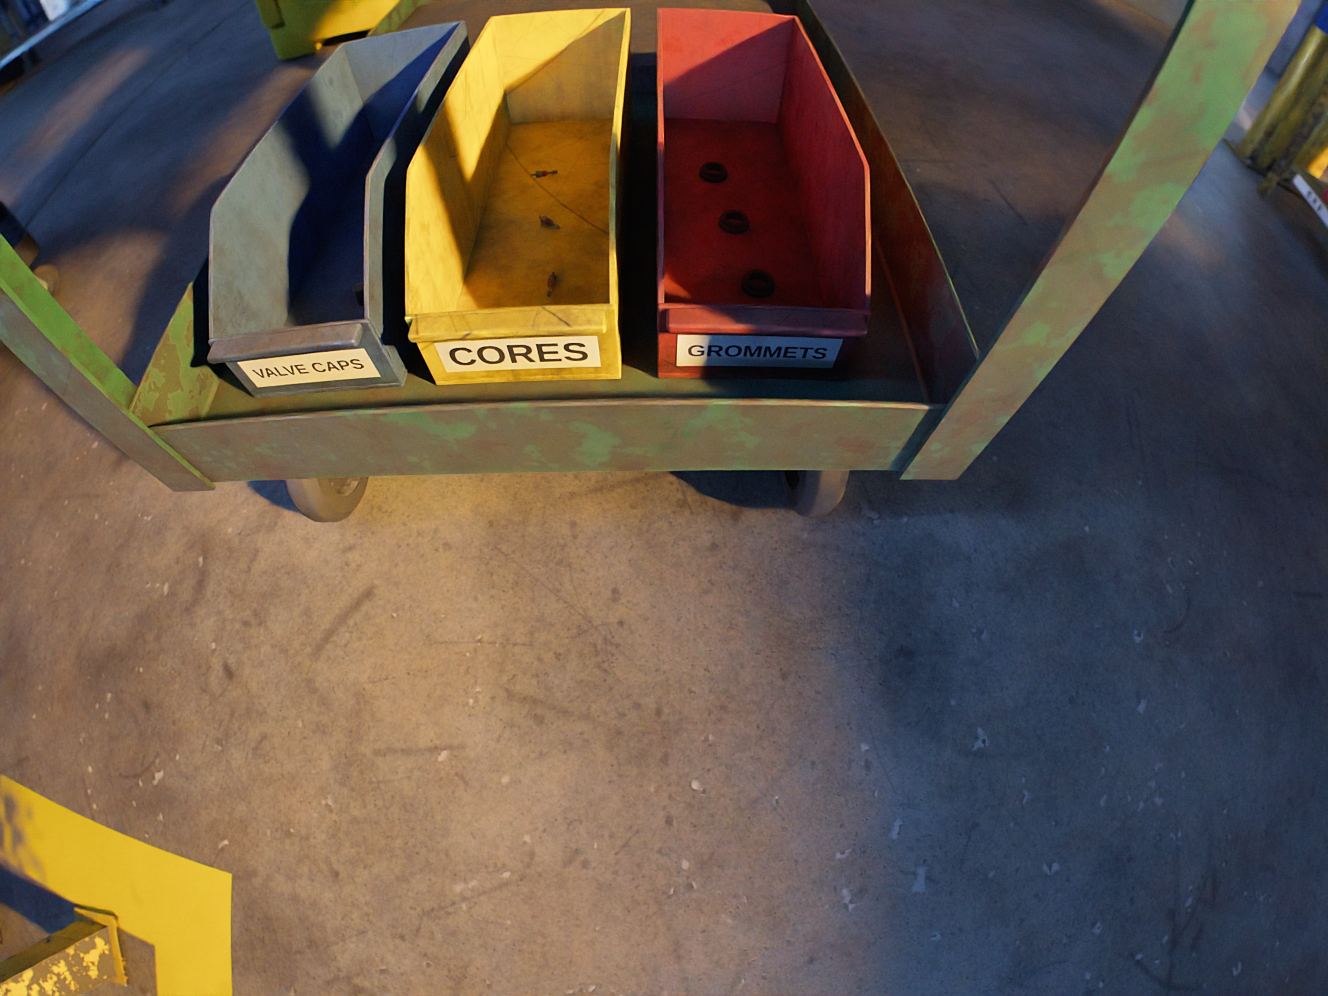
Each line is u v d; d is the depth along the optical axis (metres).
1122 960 0.291
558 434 0.261
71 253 0.584
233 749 0.338
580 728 0.364
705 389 0.315
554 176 0.390
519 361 0.297
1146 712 0.373
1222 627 0.404
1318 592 0.420
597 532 0.422
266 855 0.310
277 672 0.365
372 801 0.335
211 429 0.236
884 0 0.969
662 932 0.312
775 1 0.518
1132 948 0.294
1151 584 0.420
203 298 0.288
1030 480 0.457
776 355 0.300
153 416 0.254
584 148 0.407
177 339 0.269
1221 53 0.085
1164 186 0.129
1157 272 0.609
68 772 0.307
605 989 0.294
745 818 0.344
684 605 0.402
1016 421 0.483
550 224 0.362
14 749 0.303
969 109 0.745
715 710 0.373
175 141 0.703
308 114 0.312
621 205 0.305
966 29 0.938
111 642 0.359
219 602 0.383
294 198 0.317
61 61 1.345
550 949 0.304
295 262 0.330
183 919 0.278
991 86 0.801
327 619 0.385
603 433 0.262
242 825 0.316
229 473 0.274
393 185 0.272
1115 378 0.516
